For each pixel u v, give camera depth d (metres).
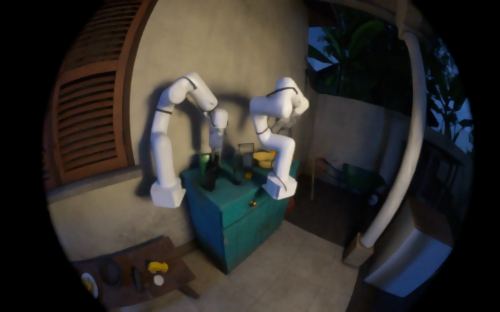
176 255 0.556
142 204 0.580
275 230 1.298
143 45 0.336
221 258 0.738
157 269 0.397
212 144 0.648
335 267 0.872
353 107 2.033
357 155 2.158
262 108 0.482
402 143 1.490
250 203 0.710
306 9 1.265
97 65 0.176
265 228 1.034
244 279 0.802
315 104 2.459
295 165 1.073
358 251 0.801
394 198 0.631
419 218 0.418
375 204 1.700
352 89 2.706
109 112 0.340
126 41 0.247
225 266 0.755
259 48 0.937
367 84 2.560
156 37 0.366
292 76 1.482
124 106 0.398
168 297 0.443
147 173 0.588
